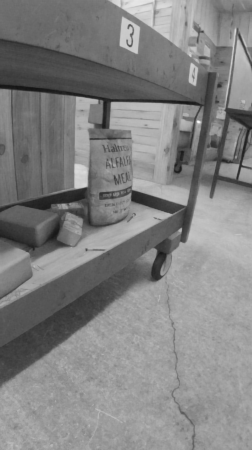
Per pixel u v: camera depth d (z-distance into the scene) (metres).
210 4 3.551
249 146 7.610
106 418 0.406
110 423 0.397
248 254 1.098
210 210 1.669
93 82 0.508
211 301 0.768
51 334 0.592
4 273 0.376
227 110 1.630
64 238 0.561
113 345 0.582
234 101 1.826
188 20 1.575
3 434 0.340
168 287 0.825
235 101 1.857
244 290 0.832
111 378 0.494
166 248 0.752
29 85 0.553
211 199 1.938
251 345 0.595
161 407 0.435
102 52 0.290
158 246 0.770
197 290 0.820
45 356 0.527
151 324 0.660
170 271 0.919
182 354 0.568
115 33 0.292
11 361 0.497
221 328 0.656
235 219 1.547
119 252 0.525
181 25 1.597
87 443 0.354
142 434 0.379
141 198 0.919
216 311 0.724
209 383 0.490
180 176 2.744
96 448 0.347
